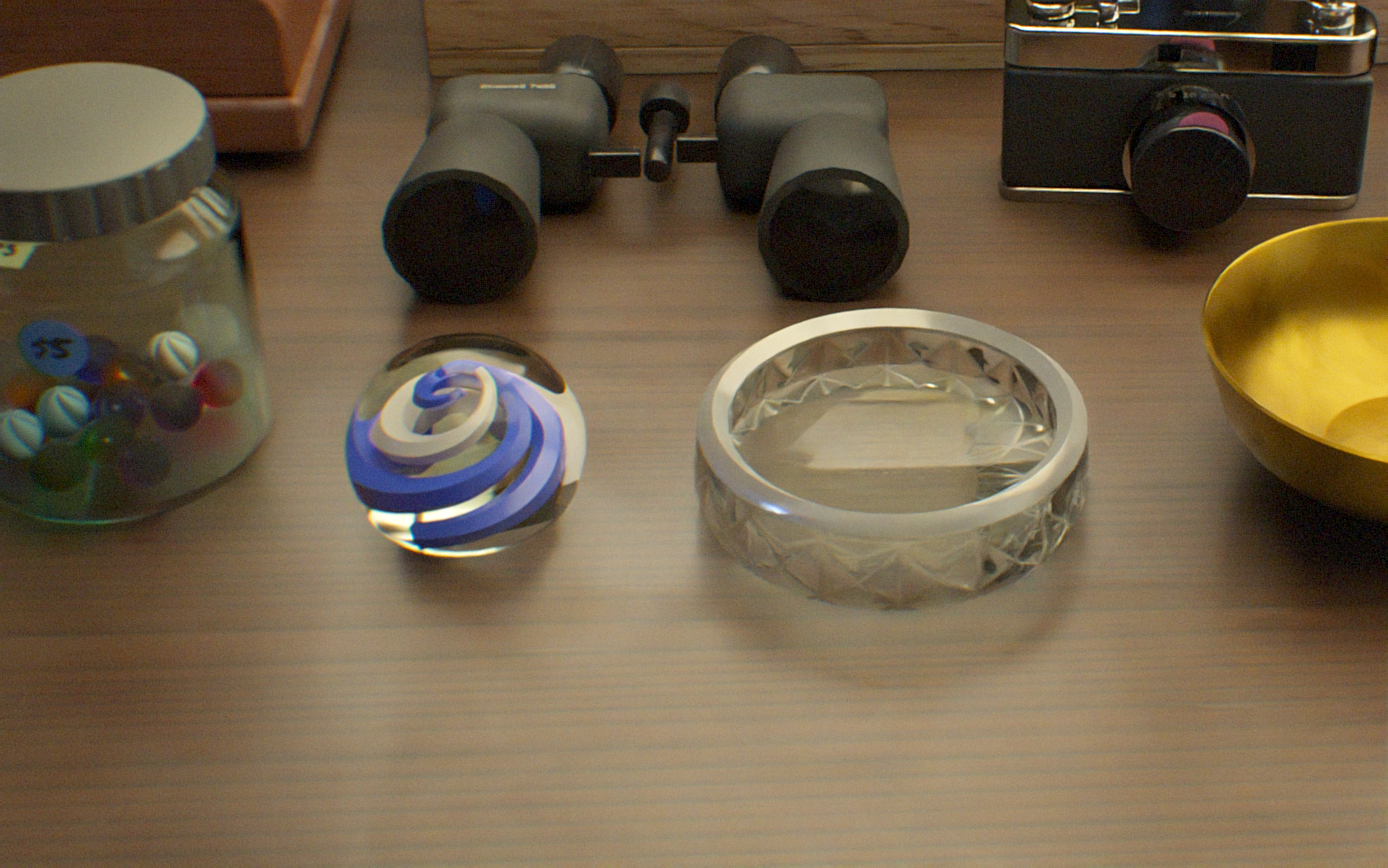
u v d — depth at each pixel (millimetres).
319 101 931
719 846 628
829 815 638
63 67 734
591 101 886
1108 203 911
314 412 783
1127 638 702
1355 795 651
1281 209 912
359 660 683
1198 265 877
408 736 658
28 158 687
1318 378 795
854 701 676
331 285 847
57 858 617
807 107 882
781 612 707
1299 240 800
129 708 664
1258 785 653
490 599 708
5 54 880
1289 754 663
